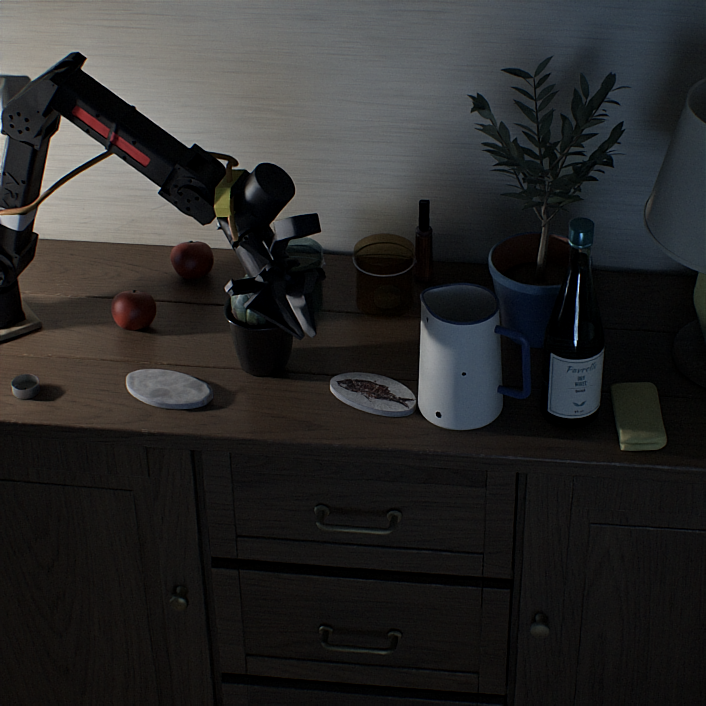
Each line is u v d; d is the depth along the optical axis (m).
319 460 2.464
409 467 2.454
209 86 2.682
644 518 2.469
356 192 2.759
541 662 2.634
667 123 2.635
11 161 2.455
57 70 2.430
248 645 2.689
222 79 2.673
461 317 2.474
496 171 2.712
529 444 2.427
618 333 2.636
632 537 2.486
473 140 2.687
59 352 2.598
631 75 2.598
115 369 2.565
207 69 2.666
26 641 2.735
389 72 2.638
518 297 2.542
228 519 2.542
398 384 2.520
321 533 2.546
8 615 2.707
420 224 2.692
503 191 2.730
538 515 2.476
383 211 2.773
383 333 2.637
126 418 2.473
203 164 2.399
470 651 2.646
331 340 2.623
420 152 2.708
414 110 2.669
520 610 2.580
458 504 2.489
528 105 2.644
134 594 2.650
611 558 2.511
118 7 2.622
